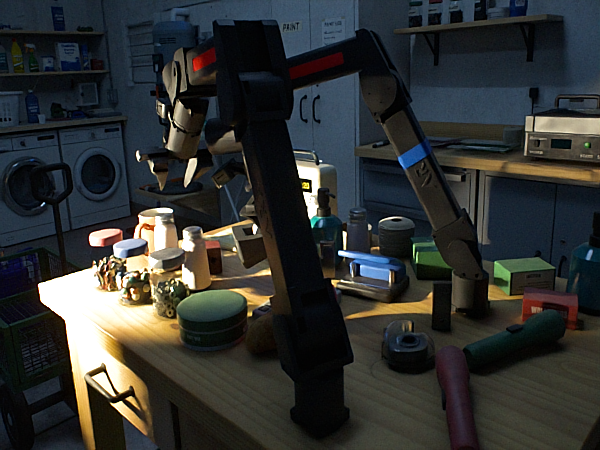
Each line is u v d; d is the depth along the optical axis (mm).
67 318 989
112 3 4807
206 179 4244
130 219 5148
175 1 4072
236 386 698
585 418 606
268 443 588
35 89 4964
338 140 2565
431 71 2629
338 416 602
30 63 4643
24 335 2184
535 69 2272
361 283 959
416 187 842
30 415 1899
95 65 5041
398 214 2335
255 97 631
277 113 637
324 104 2586
